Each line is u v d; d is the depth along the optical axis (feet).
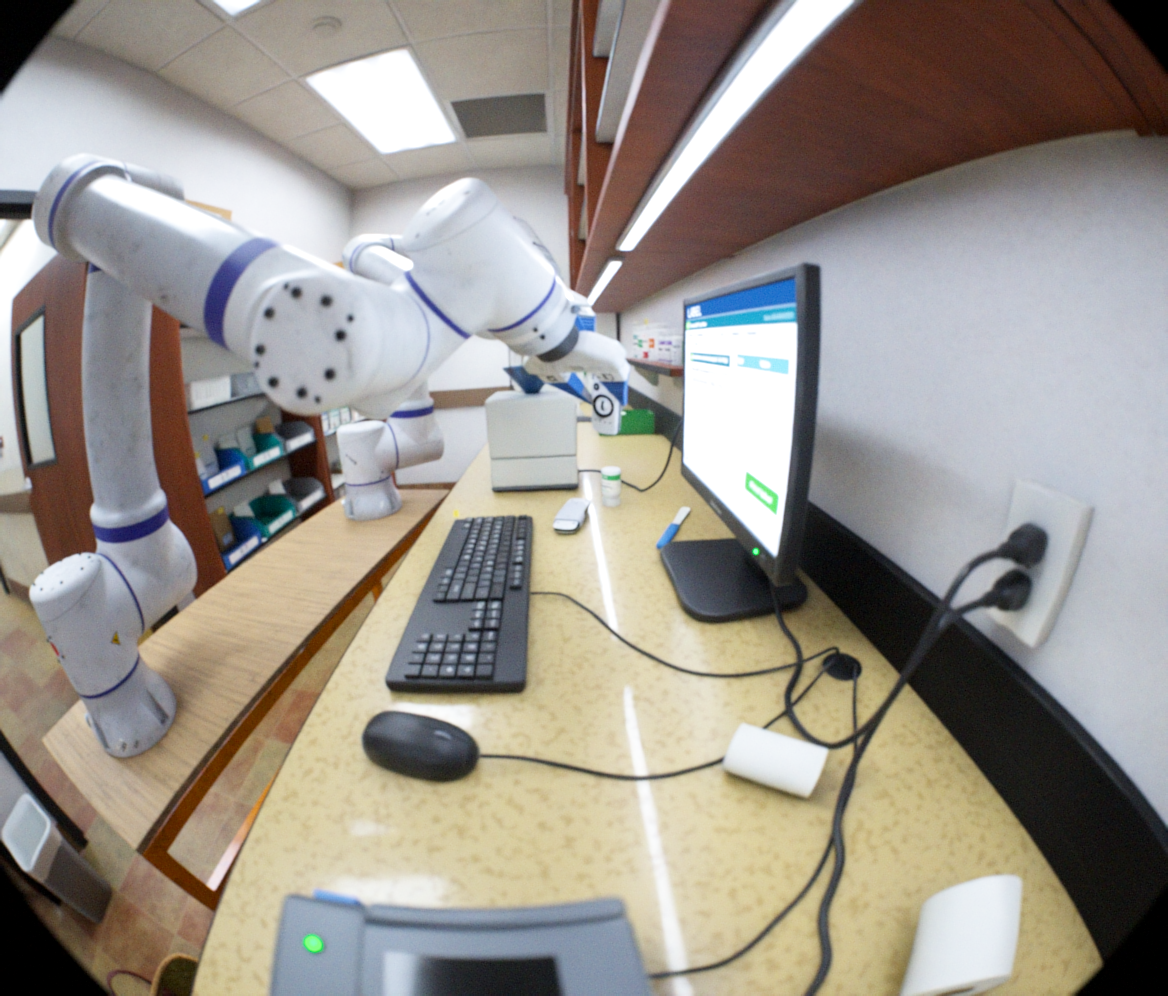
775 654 1.442
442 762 0.954
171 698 1.407
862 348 1.517
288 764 0.902
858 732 0.811
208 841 2.069
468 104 5.965
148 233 0.625
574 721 1.203
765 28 0.425
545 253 2.378
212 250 0.698
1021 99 0.314
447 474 11.741
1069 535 0.575
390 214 9.449
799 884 0.612
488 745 1.100
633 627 1.667
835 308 1.663
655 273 3.558
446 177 9.282
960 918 0.276
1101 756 0.333
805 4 0.327
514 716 1.219
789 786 0.831
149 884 1.140
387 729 0.989
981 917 0.242
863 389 1.547
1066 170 0.391
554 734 1.152
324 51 3.236
